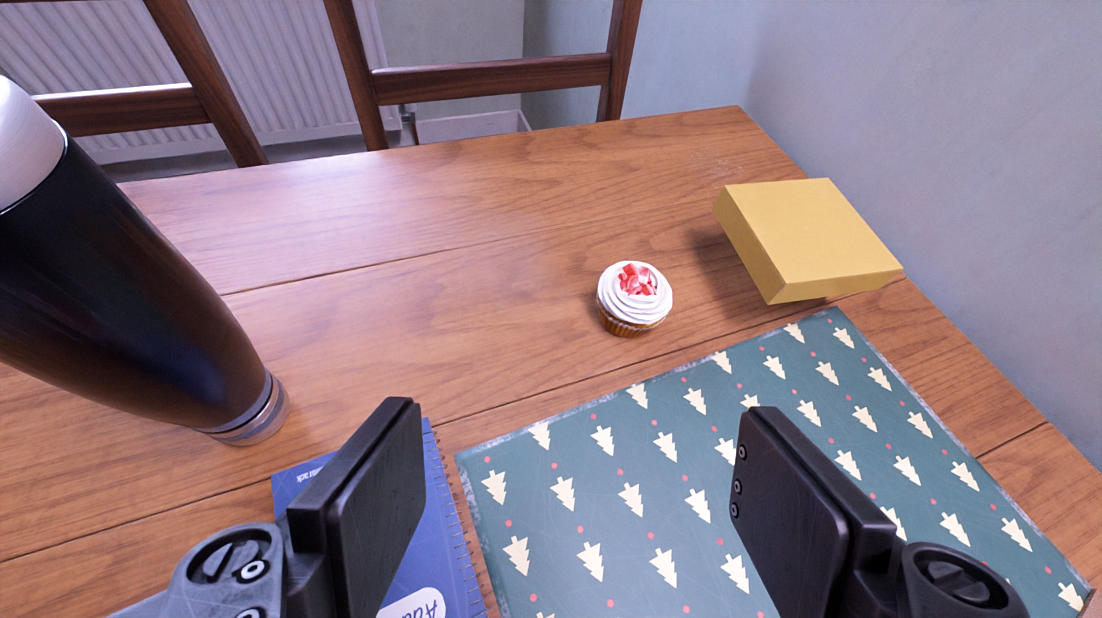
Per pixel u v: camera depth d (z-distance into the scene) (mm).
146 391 201
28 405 304
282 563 57
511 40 1480
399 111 1541
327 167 471
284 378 335
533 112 1568
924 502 334
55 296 150
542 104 1463
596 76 667
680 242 465
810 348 405
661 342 391
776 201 393
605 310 371
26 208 133
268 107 1291
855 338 418
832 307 437
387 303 382
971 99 403
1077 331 374
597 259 439
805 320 423
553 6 1201
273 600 51
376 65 1304
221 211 420
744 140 589
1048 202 372
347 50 518
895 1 442
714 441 344
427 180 476
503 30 1444
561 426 337
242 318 359
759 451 91
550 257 433
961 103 411
